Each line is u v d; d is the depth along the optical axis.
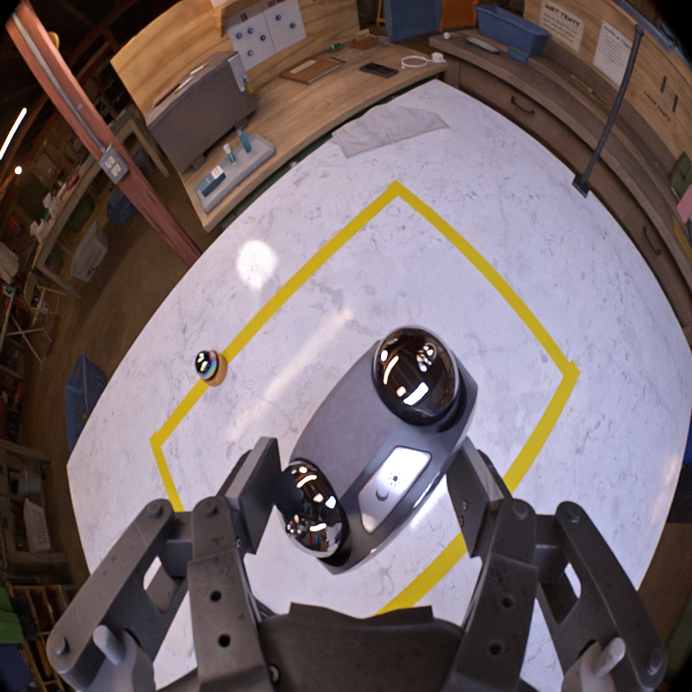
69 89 0.291
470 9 0.850
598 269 0.404
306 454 0.094
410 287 0.482
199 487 0.451
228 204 0.653
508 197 0.500
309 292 0.520
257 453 0.093
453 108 0.630
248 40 0.694
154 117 0.521
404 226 0.524
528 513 0.054
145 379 0.554
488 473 0.073
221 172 0.667
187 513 0.068
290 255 0.557
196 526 0.058
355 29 0.893
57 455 1.581
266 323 0.520
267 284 0.547
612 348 0.354
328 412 0.093
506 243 0.469
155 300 1.689
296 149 0.678
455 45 0.679
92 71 2.250
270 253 0.571
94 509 0.486
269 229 0.595
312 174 0.626
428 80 0.795
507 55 0.632
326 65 0.811
